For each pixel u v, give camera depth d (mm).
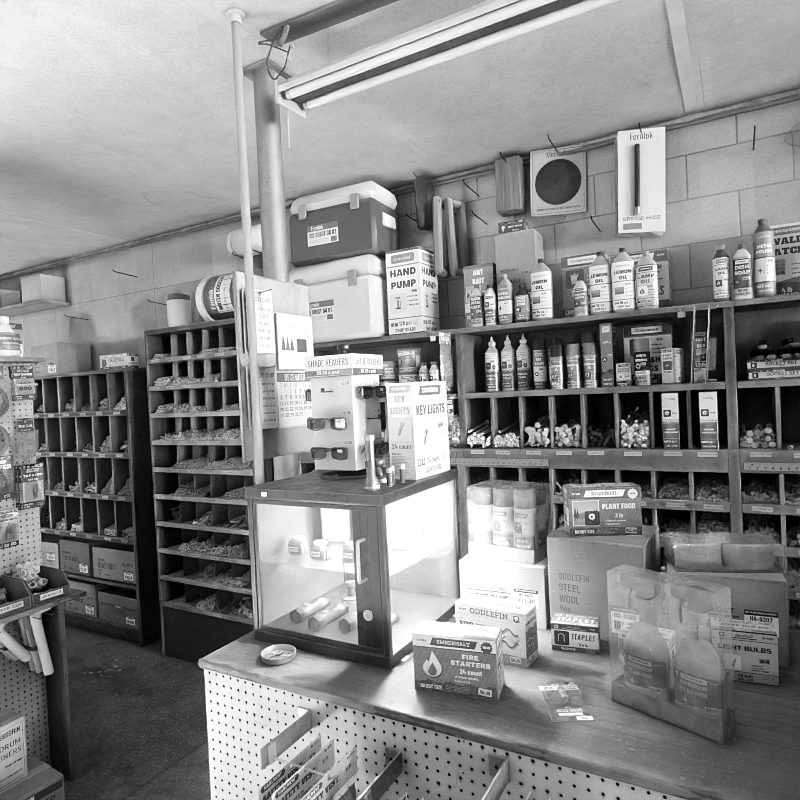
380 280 3129
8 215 3582
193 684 3392
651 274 2482
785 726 1128
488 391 2970
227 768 1527
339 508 1492
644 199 2658
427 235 3355
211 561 3780
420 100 2414
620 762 1046
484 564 1699
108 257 4447
